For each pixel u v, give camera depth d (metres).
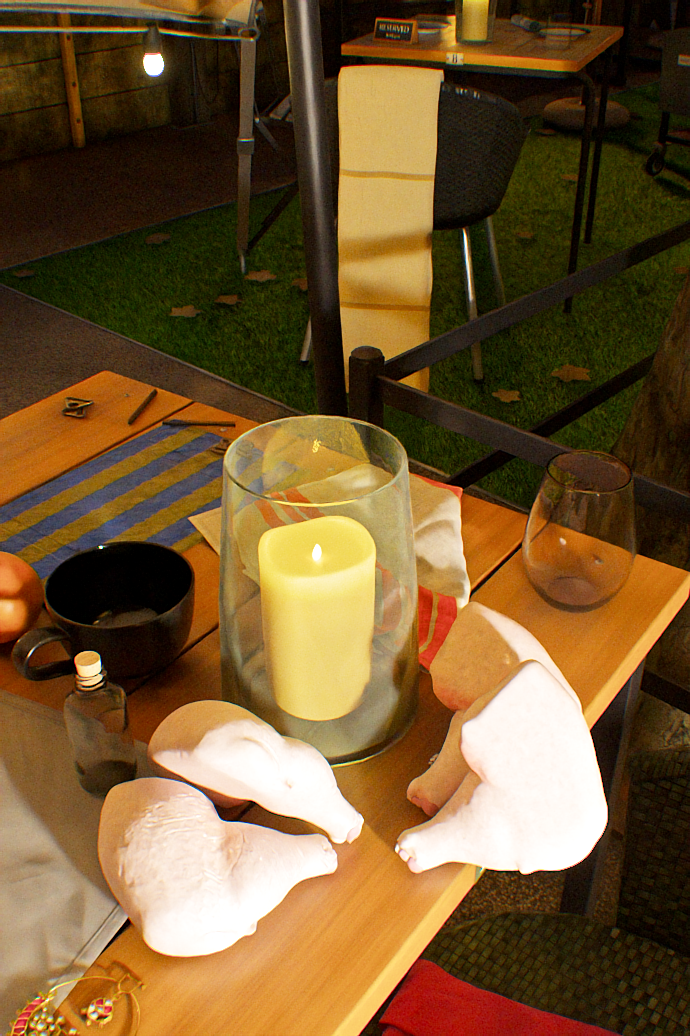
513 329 3.258
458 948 0.940
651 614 0.854
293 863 0.610
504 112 2.552
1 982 0.576
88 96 5.071
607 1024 0.877
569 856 0.614
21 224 4.102
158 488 1.009
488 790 0.626
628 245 3.923
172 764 0.639
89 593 0.817
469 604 0.722
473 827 0.624
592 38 3.260
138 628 0.733
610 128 5.359
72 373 2.971
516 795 0.618
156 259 3.781
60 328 3.239
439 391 2.894
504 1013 0.867
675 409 1.718
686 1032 0.870
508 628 0.707
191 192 4.453
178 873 0.584
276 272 3.657
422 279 2.667
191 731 0.617
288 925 0.610
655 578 0.895
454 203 2.684
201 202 4.332
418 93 2.454
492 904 1.503
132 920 0.592
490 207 2.759
